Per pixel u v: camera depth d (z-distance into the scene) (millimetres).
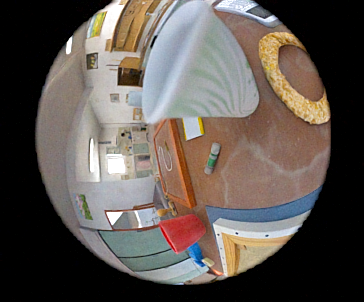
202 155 163
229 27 70
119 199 1120
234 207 98
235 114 68
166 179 291
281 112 55
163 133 289
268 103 67
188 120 190
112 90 2082
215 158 128
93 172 2015
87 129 1931
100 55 931
